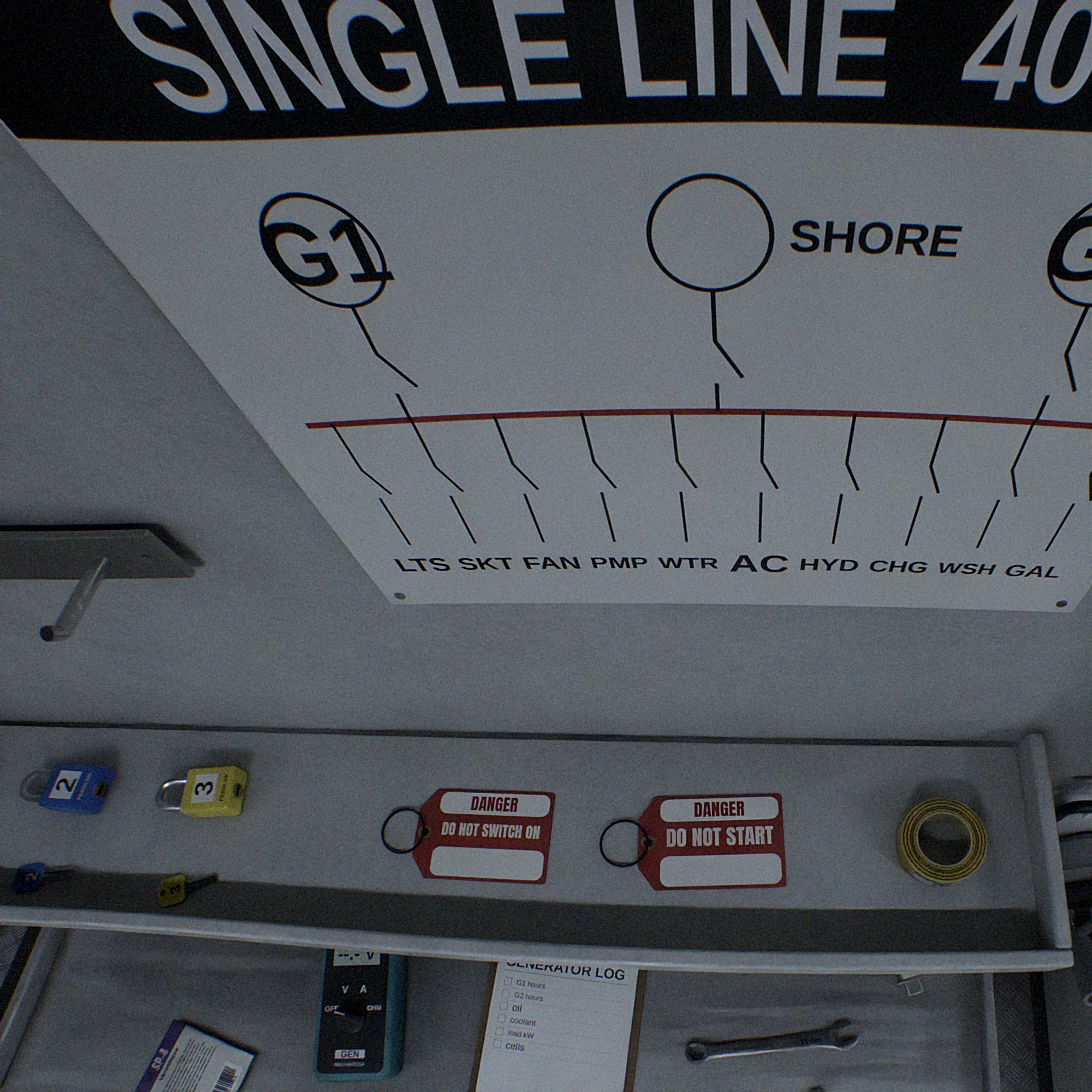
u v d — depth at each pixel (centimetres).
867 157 16.6
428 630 41.4
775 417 24.9
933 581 34.1
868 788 53.3
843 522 30.3
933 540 31.2
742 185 17.3
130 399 24.8
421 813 52.6
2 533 31.1
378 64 14.7
